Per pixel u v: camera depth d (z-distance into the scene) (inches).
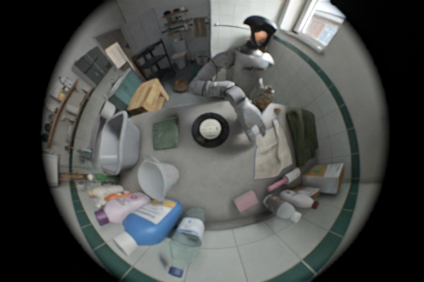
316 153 12.91
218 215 10.45
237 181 12.37
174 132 14.04
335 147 6.27
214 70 11.07
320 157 11.18
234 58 10.38
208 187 12.07
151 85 37.16
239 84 15.45
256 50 8.88
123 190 9.89
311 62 7.55
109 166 7.74
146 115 15.72
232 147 13.98
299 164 11.83
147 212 5.31
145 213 4.96
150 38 30.65
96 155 17.02
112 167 7.81
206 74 11.29
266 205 9.66
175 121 14.76
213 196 11.61
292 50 11.51
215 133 14.57
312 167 12.17
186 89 60.61
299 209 6.30
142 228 2.61
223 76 45.65
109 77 20.39
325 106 8.70
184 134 14.52
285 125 15.39
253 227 7.34
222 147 13.97
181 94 60.64
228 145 14.07
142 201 8.36
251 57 9.66
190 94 60.45
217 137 14.38
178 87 54.60
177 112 15.79
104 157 7.98
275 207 7.50
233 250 3.53
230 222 9.48
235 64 11.01
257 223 8.04
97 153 18.21
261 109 11.68
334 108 5.86
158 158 13.15
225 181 12.39
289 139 14.46
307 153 12.94
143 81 71.07
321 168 8.59
